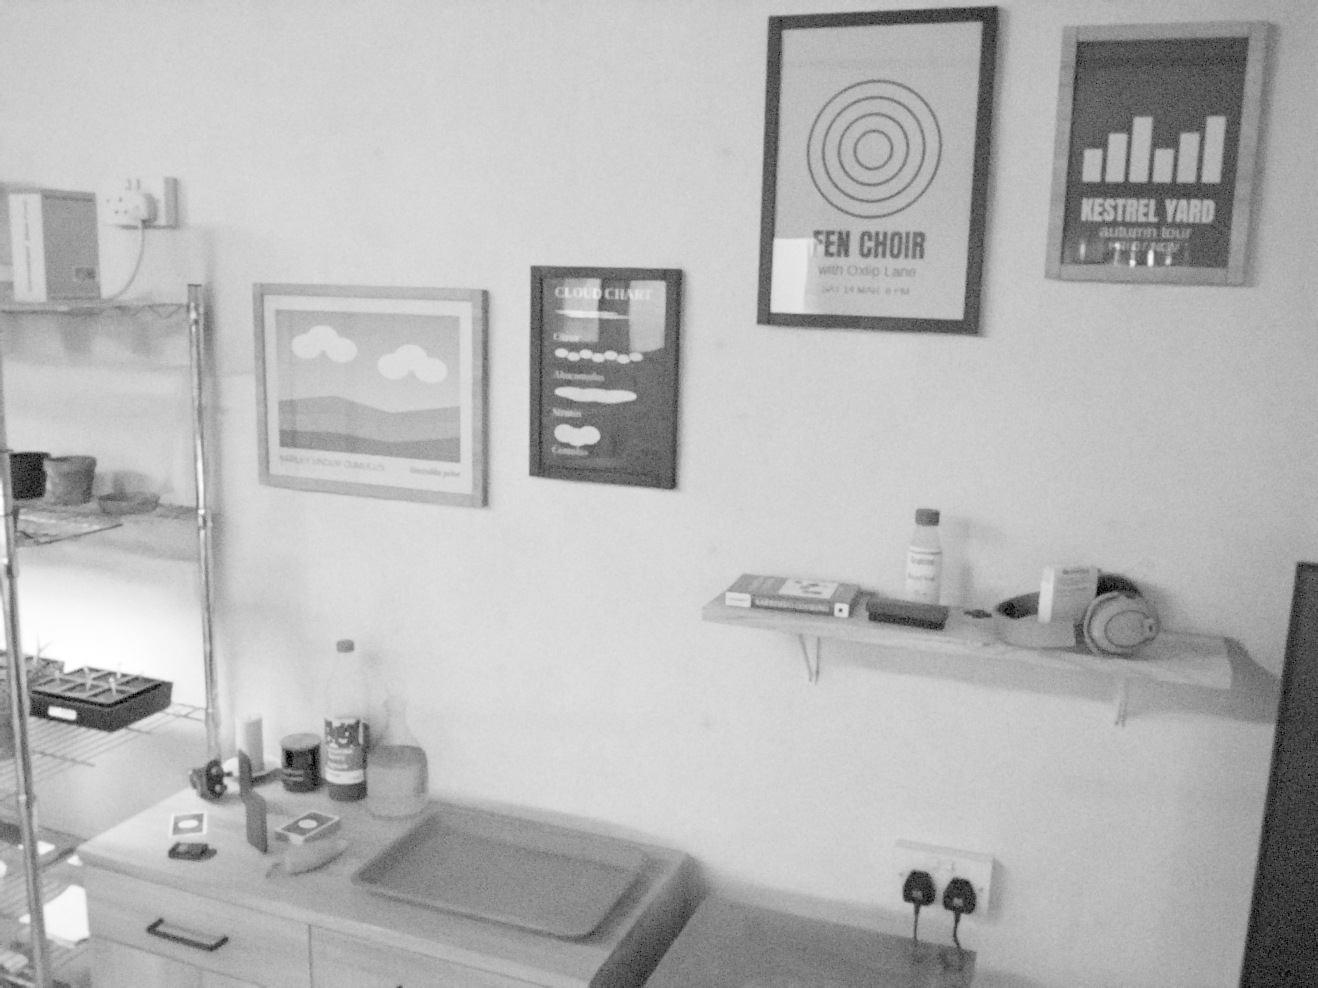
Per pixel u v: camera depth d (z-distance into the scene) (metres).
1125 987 1.755
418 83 1.935
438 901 1.724
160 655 2.335
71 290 1.954
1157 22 1.538
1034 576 1.709
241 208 2.099
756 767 1.913
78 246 1.960
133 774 2.415
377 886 1.761
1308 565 1.374
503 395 1.970
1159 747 1.684
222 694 2.293
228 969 1.830
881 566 1.788
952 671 1.774
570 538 1.968
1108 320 1.619
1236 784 1.654
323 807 2.082
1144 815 1.706
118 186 2.147
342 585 2.149
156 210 2.125
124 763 2.419
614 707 1.989
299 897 1.779
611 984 1.682
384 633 2.132
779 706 1.882
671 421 1.850
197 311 2.115
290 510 2.164
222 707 2.299
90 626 2.392
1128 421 1.630
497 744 2.084
